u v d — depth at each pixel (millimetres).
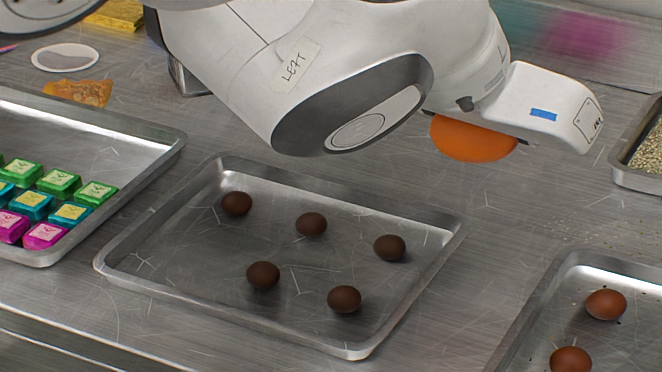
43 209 1174
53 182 1199
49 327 1077
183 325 1069
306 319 1071
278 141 787
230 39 790
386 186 1230
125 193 1174
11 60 1417
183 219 1181
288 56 767
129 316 1078
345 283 1109
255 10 793
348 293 1065
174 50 831
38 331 1090
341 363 1034
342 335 1055
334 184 1189
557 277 1090
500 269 1130
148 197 1214
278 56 774
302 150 794
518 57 1405
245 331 1064
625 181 1217
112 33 1467
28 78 1386
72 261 1136
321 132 774
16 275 1121
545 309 1077
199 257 1136
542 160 1267
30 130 1299
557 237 1168
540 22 1360
